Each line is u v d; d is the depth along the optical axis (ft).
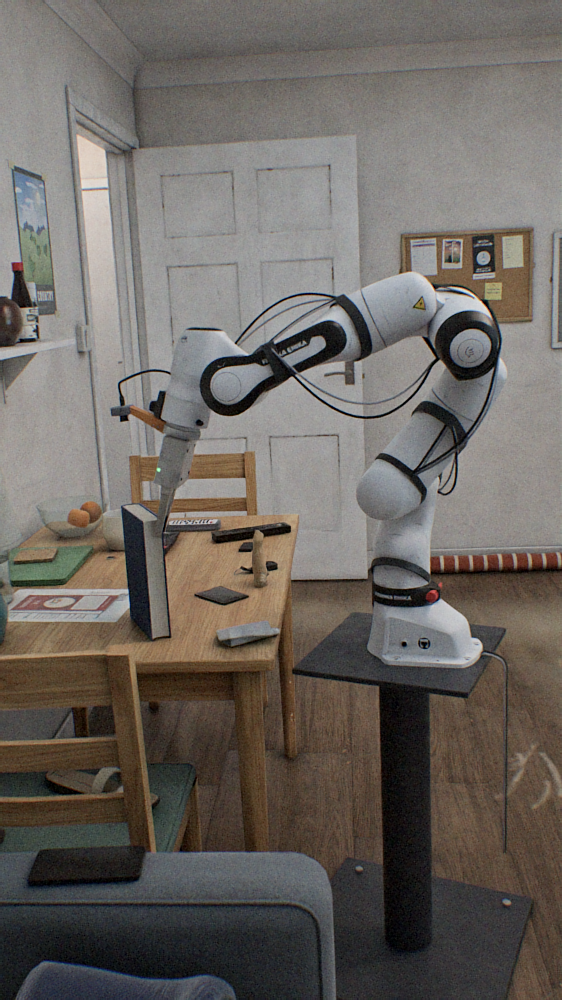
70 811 4.694
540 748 9.178
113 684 4.432
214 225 13.764
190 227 13.806
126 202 13.925
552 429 14.602
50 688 4.465
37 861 4.301
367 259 14.225
